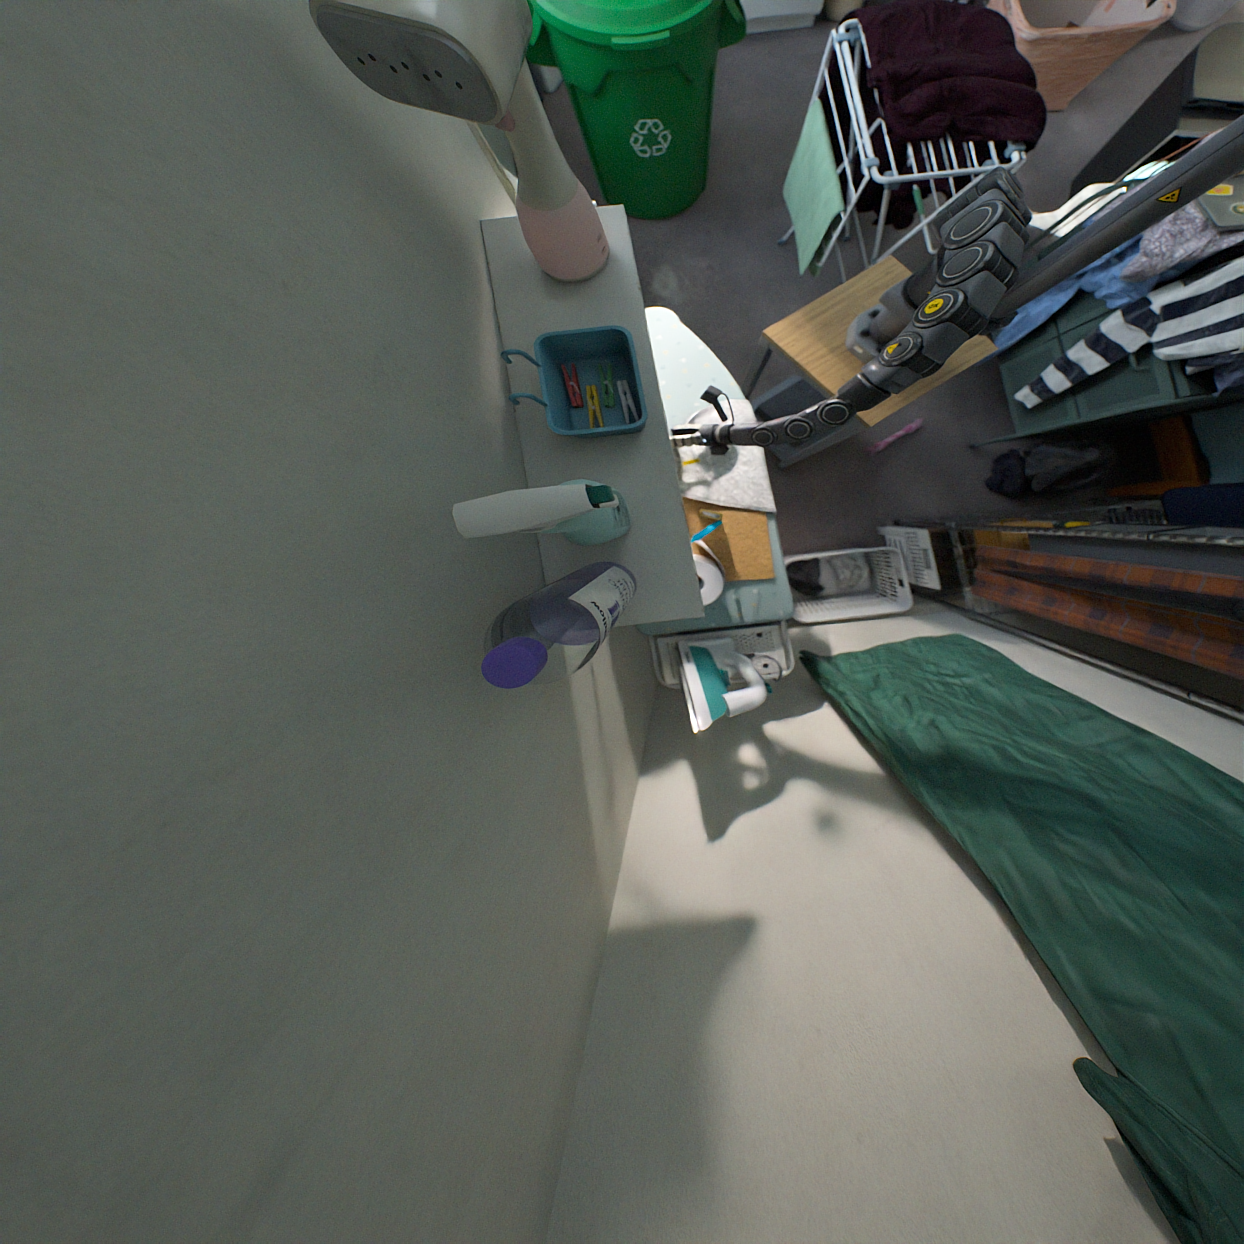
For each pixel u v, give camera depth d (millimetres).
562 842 385
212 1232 121
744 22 1156
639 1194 273
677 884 496
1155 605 712
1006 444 1684
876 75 914
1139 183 1013
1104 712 626
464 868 253
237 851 145
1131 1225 242
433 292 351
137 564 134
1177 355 936
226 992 134
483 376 415
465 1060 225
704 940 429
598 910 435
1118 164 1511
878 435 1688
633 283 481
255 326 189
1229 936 331
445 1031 215
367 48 226
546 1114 284
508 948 279
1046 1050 319
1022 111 913
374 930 188
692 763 731
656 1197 271
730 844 546
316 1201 147
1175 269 954
